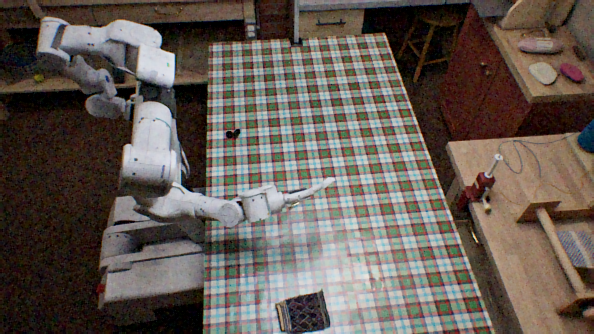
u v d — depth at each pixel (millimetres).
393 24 3295
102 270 1927
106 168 2676
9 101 3002
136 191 1271
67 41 1385
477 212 1645
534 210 1561
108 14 2378
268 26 3207
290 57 2167
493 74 2182
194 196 1451
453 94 2669
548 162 1790
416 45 3413
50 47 1377
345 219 1623
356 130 1885
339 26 2583
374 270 1505
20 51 2902
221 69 2108
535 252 1551
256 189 1376
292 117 1927
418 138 1862
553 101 1879
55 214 2481
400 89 2039
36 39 3035
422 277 1492
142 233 2031
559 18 2087
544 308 1433
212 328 1383
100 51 1410
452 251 1551
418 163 1782
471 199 1666
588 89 1871
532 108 1905
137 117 1251
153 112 1254
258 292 1454
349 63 2145
